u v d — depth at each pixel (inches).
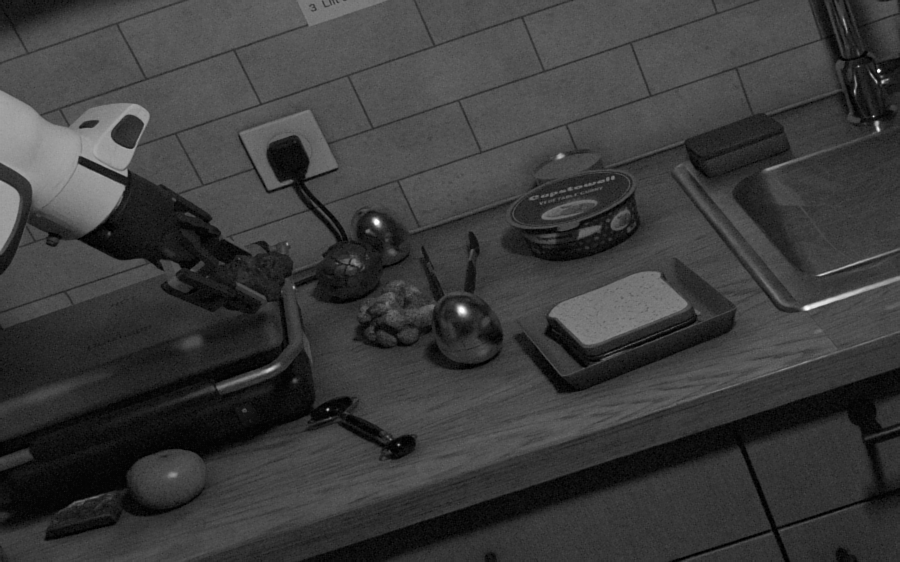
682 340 55.63
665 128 73.50
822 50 72.64
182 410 55.82
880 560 57.77
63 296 74.06
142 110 50.99
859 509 56.70
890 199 68.88
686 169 70.73
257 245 65.86
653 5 70.90
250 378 55.92
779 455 55.35
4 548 58.76
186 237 52.47
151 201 51.11
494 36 70.77
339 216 73.74
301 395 59.67
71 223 49.61
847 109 70.98
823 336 53.89
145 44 69.32
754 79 72.91
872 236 69.44
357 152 72.47
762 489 55.91
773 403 53.30
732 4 71.26
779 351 53.91
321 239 74.14
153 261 51.83
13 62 69.07
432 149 72.78
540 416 55.05
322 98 71.20
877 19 72.26
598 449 53.38
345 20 69.77
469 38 70.69
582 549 56.22
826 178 68.31
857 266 69.69
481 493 53.66
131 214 50.56
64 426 59.81
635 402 53.86
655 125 73.39
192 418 59.50
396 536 55.18
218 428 59.74
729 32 71.81
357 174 72.93
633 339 55.86
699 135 70.58
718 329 55.87
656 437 53.41
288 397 59.59
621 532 56.08
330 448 57.78
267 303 60.04
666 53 71.94
